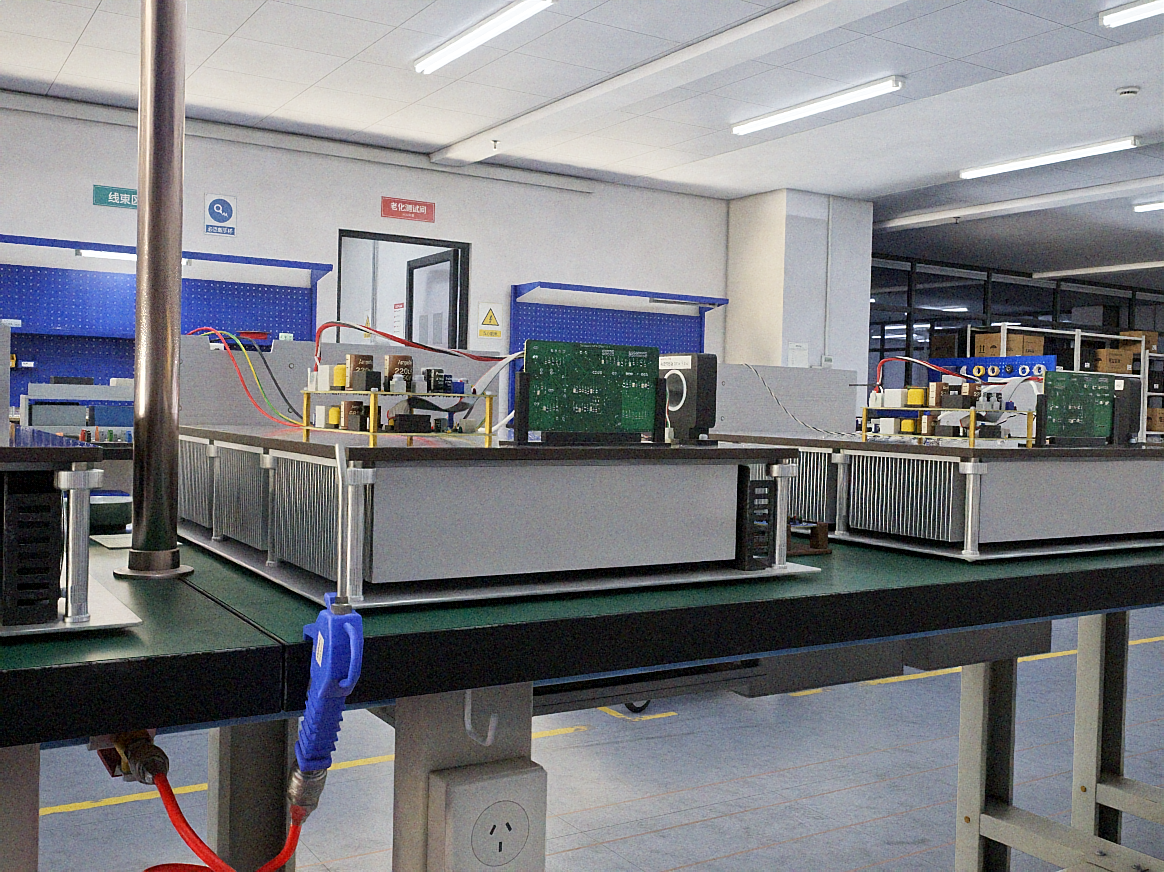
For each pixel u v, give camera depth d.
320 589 0.887
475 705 0.896
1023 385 2.194
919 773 3.002
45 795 2.672
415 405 0.942
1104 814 2.434
